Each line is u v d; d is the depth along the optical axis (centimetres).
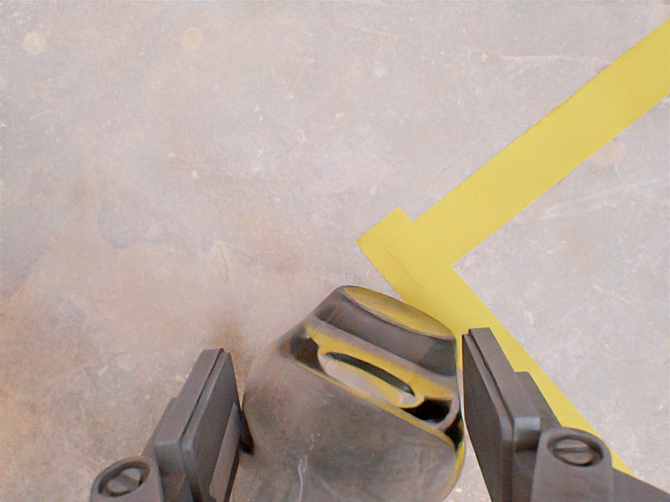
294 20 20.4
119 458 18.9
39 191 20.5
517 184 18.7
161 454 10.6
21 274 20.1
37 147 20.7
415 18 19.9
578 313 18.0
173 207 19.9
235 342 19.0
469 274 18.5
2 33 21.5
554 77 19.1
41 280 20.0
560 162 18.7
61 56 21.1
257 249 19.4
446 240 18.7
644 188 18.3
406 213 19.0
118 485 10.0
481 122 19.2
